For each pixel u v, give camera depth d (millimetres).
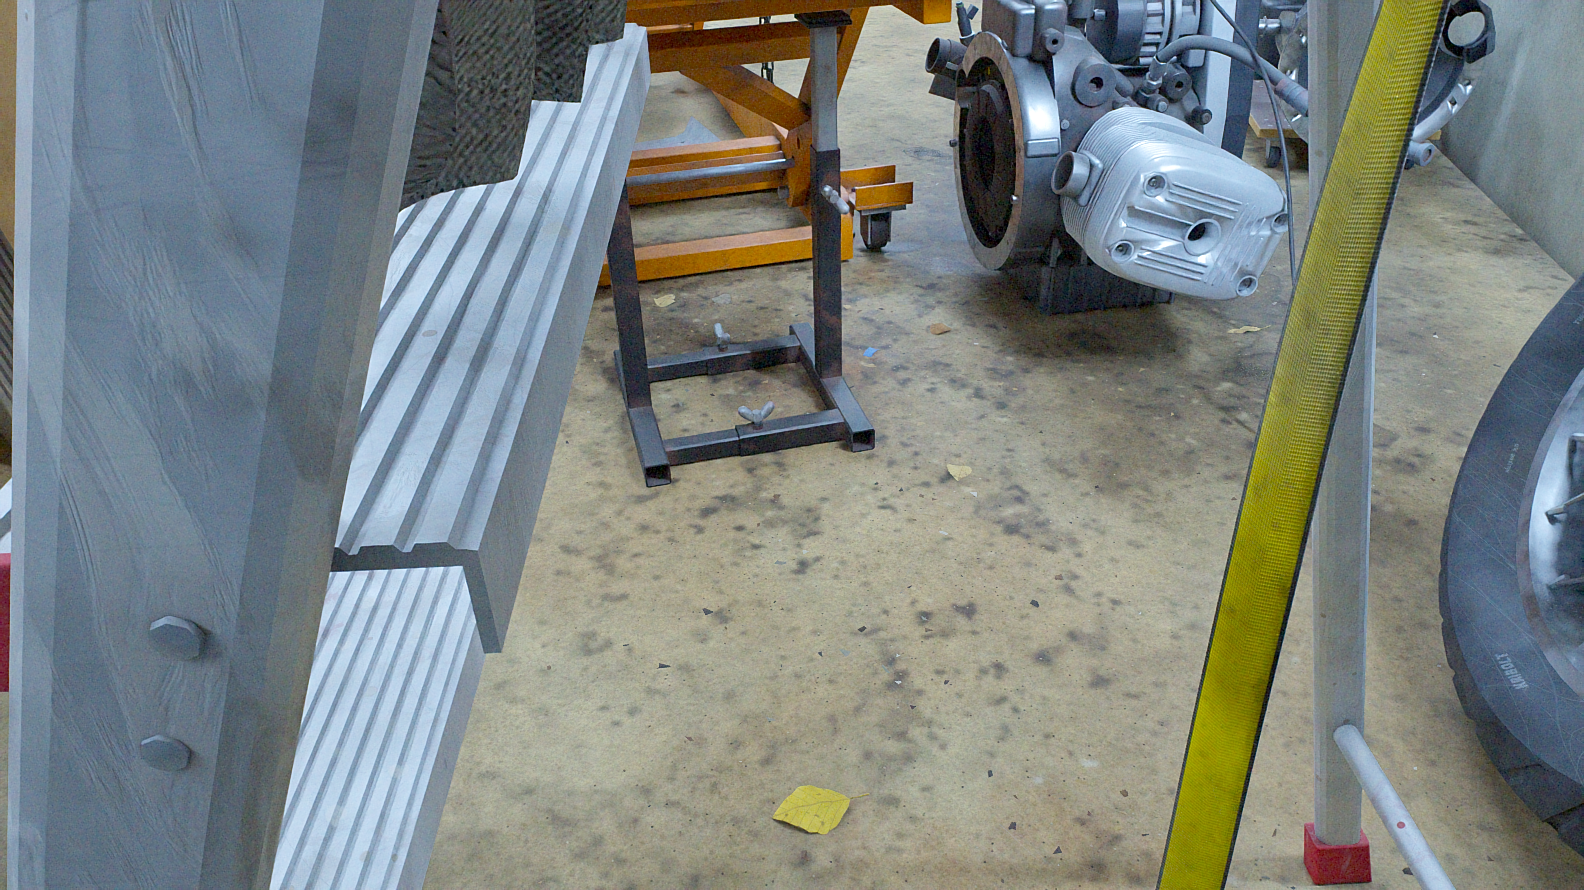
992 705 1000
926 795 919
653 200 2064
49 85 120
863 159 2262
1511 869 843
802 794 916
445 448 202
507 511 198
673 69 1484
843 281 1770
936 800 914
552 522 1254
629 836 894
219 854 183
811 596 1133
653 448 1321
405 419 209
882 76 2787
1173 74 1485
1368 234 455
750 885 853
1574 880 833
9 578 174
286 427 143
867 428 1343
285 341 136
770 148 2068
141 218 127
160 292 132
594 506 1277
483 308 248
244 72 119
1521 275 1708
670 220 2015
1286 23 2158
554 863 875
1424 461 1299
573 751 971
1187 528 1207
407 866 383
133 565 152
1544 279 1694
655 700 1018
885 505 1260
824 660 1055
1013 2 1463
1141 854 864
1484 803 894
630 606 1129
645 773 948
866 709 1001
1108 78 1443
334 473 152
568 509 1274
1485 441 1005
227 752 171
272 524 150
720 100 2601
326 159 125
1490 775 917
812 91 1266
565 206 299
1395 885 835
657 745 973
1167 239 1326
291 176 125
